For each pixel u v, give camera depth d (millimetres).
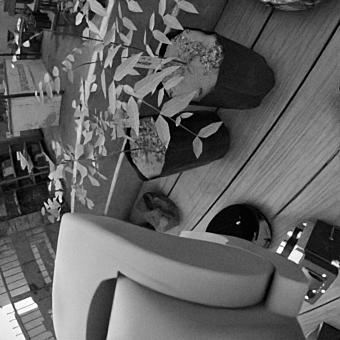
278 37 329
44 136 4224
